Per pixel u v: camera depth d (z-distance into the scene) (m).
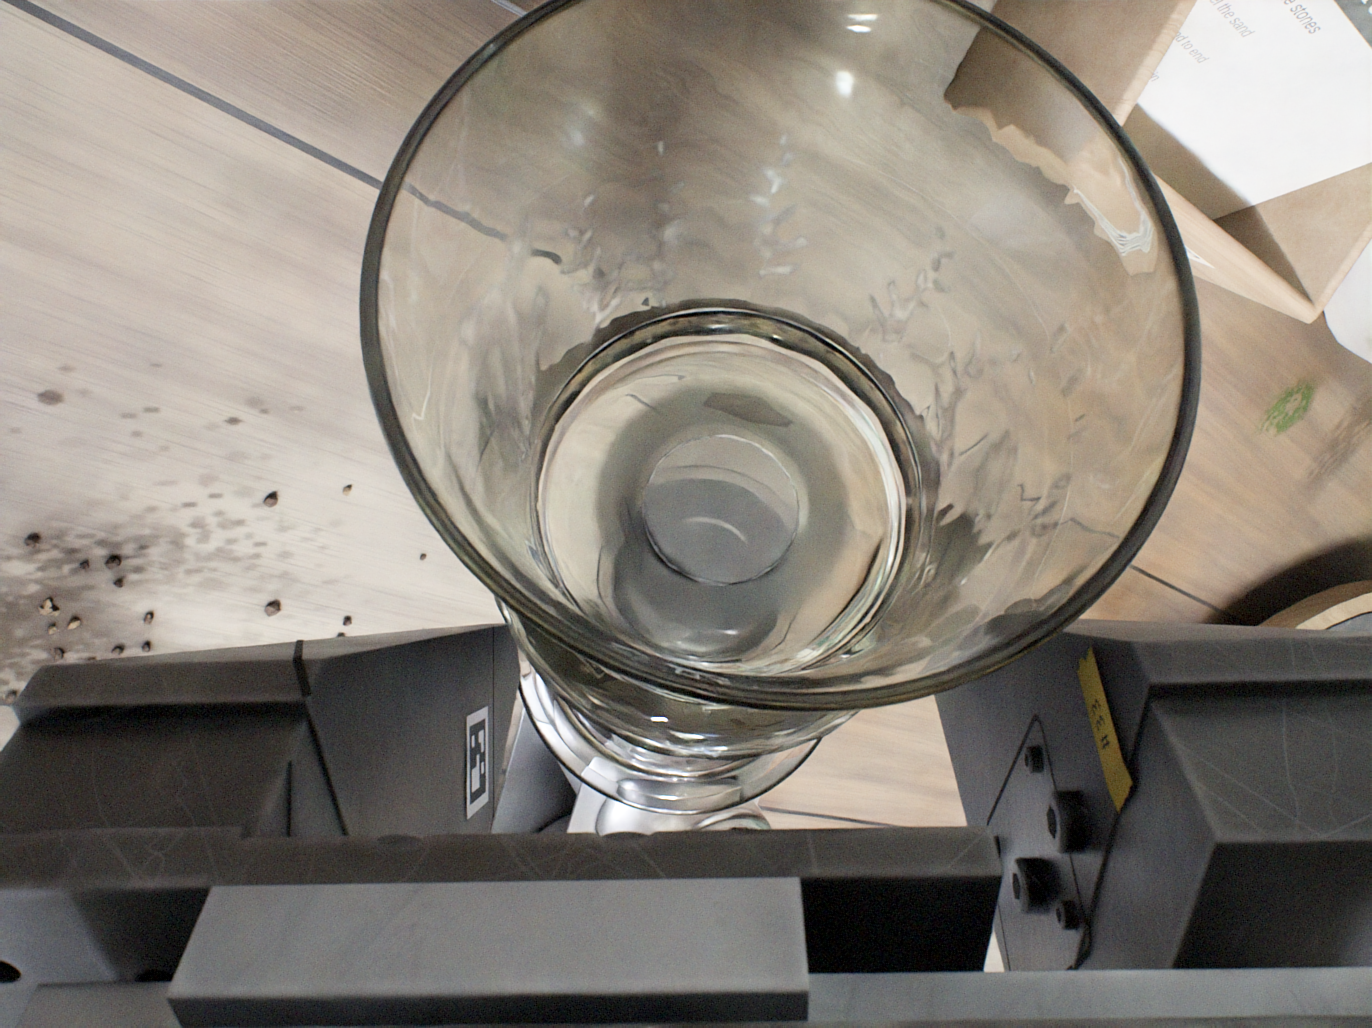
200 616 0.293
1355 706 0.089
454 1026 0.066
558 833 0.078
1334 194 0.368
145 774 0.089
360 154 0.254
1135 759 0.094
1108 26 0.286
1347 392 0.521
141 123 0.230
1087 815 0.105
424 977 0.069
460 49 0.254
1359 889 0.082
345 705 0.102
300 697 0.092
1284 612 0.552
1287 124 0.343
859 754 0.474
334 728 0.099
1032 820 0.125
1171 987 0.073
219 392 0.266
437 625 0.332
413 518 0.309
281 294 0.262
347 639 0.134
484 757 0.159
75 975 0.081
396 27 0.245
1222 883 0.082
